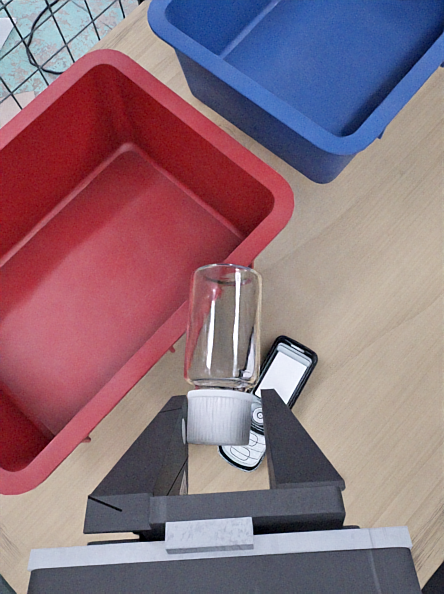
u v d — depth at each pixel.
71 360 0.545
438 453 0.504
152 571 0.131
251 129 0.581
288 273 0.561
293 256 0.566
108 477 0.157
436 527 0.487
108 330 0.552
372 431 0.513
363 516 0.493
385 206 0.575
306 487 0.137
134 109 0.540
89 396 0.534
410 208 0.573
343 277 0.556
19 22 1.799
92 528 0.140
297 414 0.521
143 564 0.132
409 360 0.529
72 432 0.411
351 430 0.514
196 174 0.547
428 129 0.597
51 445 0.409
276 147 0.573
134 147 0.607
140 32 0.657
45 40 1.772
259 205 0.494
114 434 0.527
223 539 0.130
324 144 0.466
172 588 0.128
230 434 0.215
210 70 0.494
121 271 0.569
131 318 0.554
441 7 0.635
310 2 0.649
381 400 0.520
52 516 0.509
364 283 0.553
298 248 0.568
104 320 0.555
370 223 0.571
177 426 0.203
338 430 0.515
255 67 0.628
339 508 0.133
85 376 0.540
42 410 0.533
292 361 0.512
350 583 0.125
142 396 0.535
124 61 0.502
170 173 0.593
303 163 0.558
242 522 0.132
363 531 0.133
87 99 0.525
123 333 0.550
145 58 0.646
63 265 0.574
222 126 0.614
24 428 0.502
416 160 0.588
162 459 0.167
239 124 0.593
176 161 0.560
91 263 0.573
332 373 0.530
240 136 0.609
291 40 0.636
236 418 0.217
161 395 0.534
